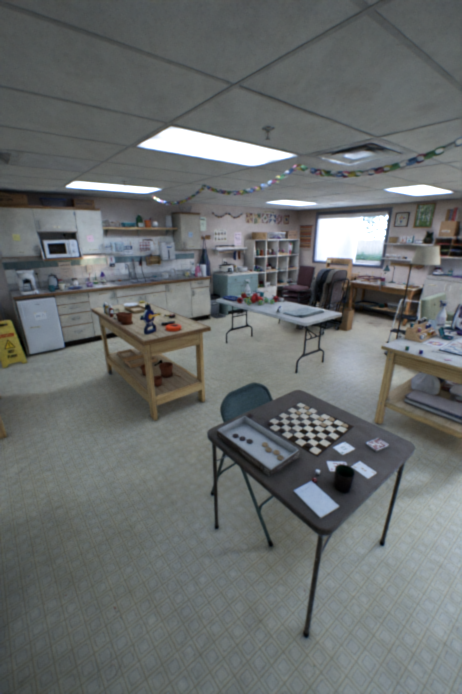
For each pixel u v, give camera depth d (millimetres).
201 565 1666
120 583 1578
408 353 2478
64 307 4695
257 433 1603
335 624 1405
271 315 3975
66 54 1058
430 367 2424
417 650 1310
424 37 971
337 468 1268
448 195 4963
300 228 8144
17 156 2414
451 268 5660
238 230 7044
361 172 2125
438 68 1151
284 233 7709
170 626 1401
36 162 2638
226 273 6735
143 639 1355
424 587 1550
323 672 1247
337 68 1167
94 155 2431
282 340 5214
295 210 8000
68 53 1052
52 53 1050
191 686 1209
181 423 2932
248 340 5220
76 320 4856
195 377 3312
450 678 1222
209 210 6437
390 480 2239
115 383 3725
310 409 1825
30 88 1303
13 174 3133
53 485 2203
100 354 4631
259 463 1355
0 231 4163
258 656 1298
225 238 6874
